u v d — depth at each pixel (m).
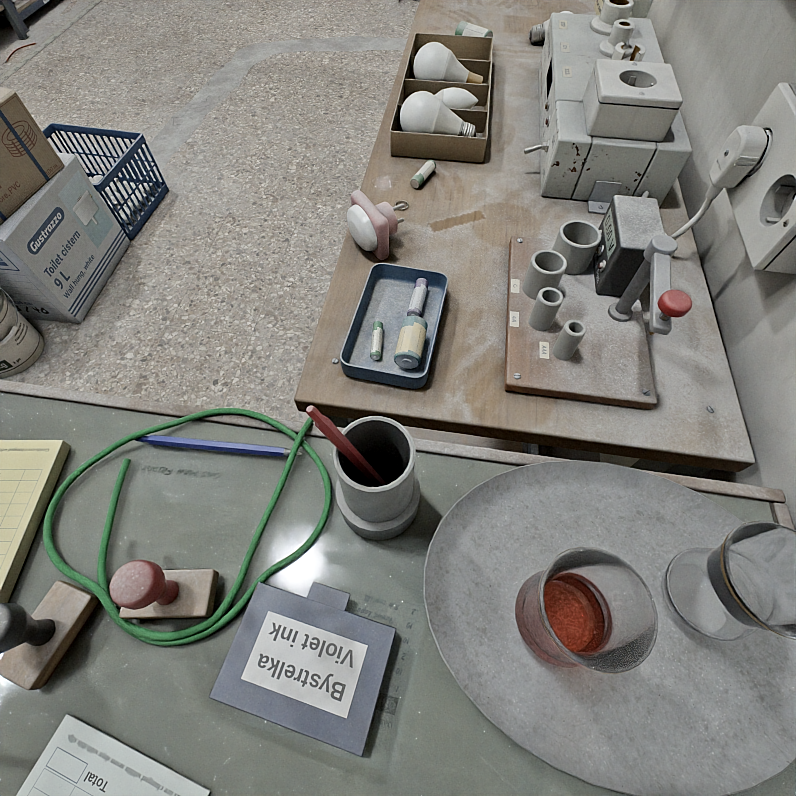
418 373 0.433
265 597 0.300
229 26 2.759
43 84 2.391
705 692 0.283
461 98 0.635
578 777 0.253
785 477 0.380
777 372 0.405
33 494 0.340
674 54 0.704
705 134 0.581
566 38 0.640
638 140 0.508
